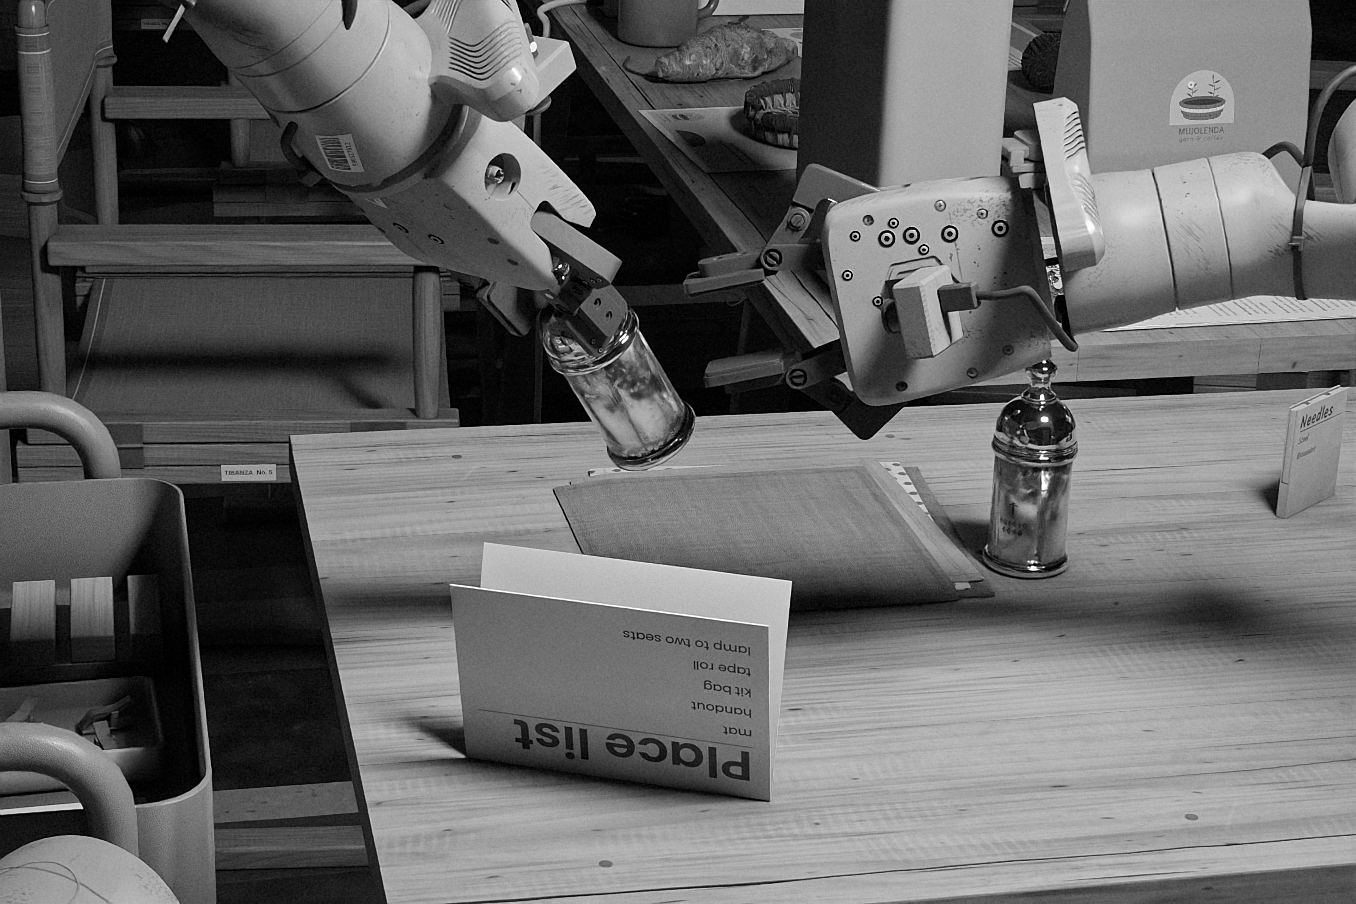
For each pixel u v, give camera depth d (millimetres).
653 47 2657
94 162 2895
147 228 2403
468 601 1229
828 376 1305
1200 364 1858
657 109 2423
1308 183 1244
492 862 1194
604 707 1246
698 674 1221
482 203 1167
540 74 1221
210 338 2804
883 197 1274
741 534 1543
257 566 3311
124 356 2752
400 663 1381
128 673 1470
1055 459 1481
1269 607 1481
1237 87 2096
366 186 1161
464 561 1506
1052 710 1353
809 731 1323
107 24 2840
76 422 1539
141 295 2890
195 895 1221
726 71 2517
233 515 3430
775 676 1248
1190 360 1855
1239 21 2087
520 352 3340
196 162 5065
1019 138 2214
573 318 1265
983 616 1458
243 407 2605
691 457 1668
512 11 1147
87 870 888
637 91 2486
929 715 1343
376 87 1115
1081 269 1255
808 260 1292
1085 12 2061
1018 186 1269
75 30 2634
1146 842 1229
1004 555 1509
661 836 1220
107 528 1561
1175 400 1794
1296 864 1215
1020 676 1389
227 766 2822
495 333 3747
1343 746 1326
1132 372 1849
